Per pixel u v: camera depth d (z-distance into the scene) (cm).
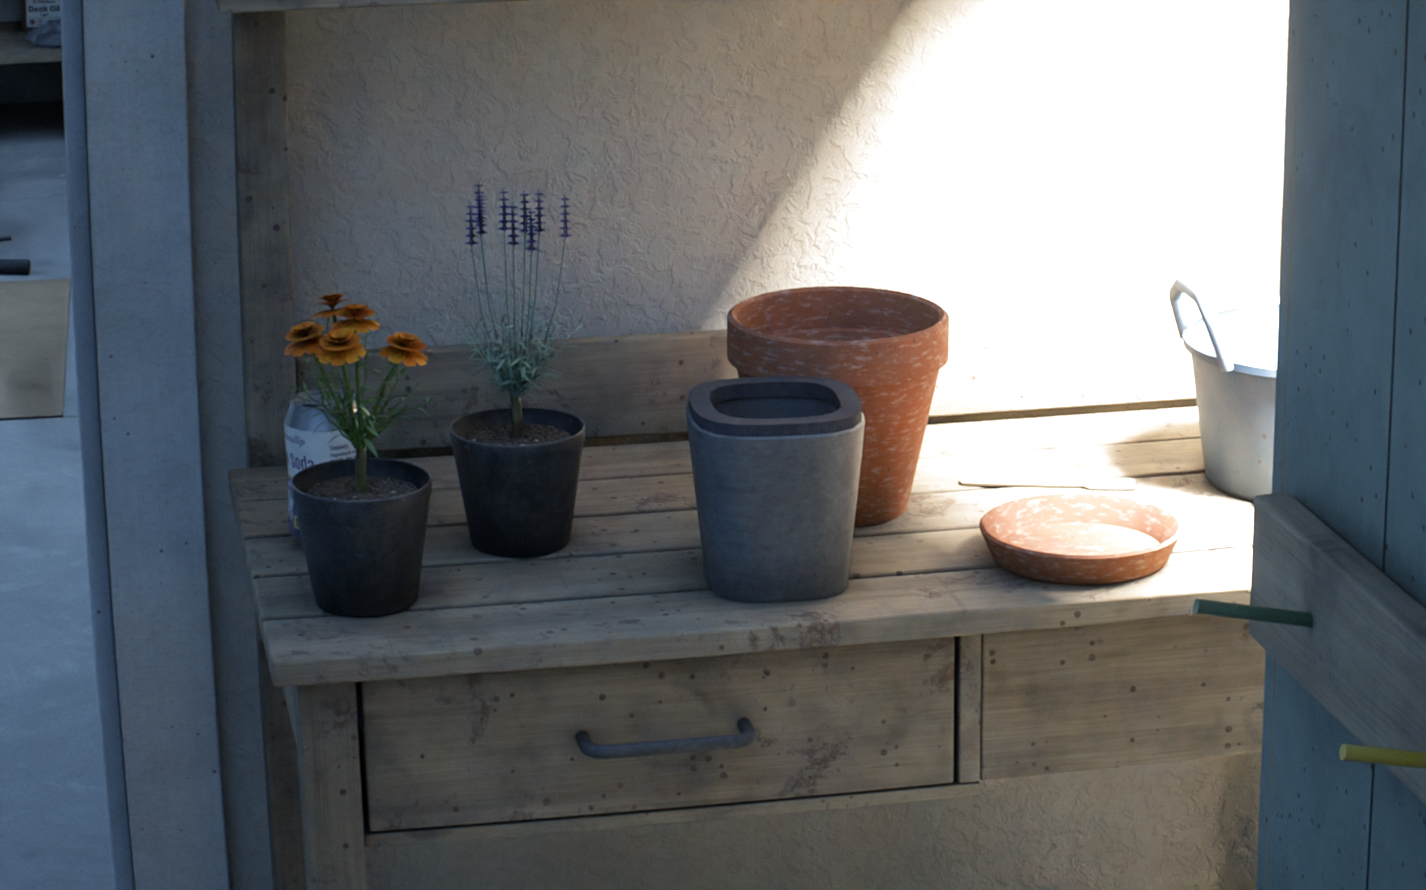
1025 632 273.7
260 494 289.6
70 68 292.3
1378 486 154.0
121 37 290.9
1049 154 322.5
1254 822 345.4
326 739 256.5
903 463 286.7
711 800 268.6
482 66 303.9
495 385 304.1
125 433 298.6
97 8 289.6
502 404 304.7
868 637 265.8
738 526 265.9
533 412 282.9
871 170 317.5
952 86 318.1
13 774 442.0
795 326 295.5
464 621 261.5
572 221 309.7
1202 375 296.1
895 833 333.3
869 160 317.2
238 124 290.2
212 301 300.8
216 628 307.4
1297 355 163.0
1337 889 161.1
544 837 322.0
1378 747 139.0
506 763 262.5
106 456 298.5
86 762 447.7
